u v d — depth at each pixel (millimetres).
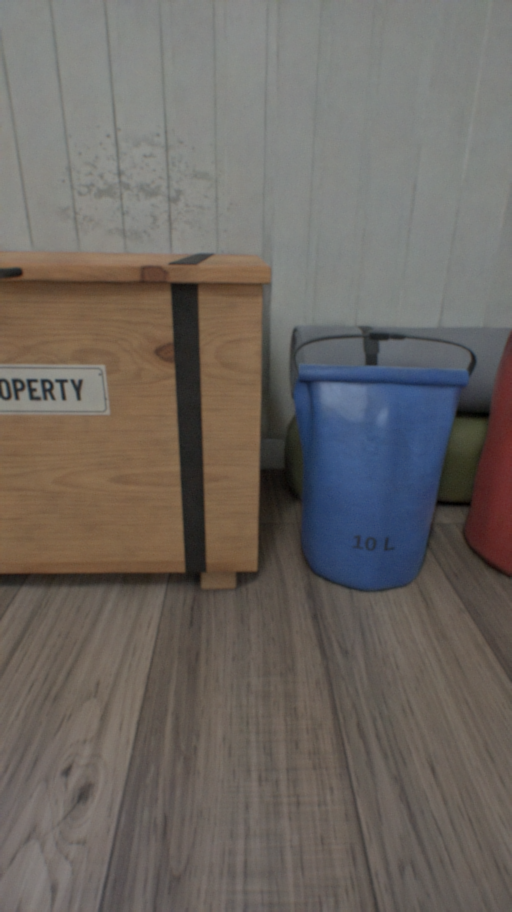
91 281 522
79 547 666
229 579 707
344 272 943
